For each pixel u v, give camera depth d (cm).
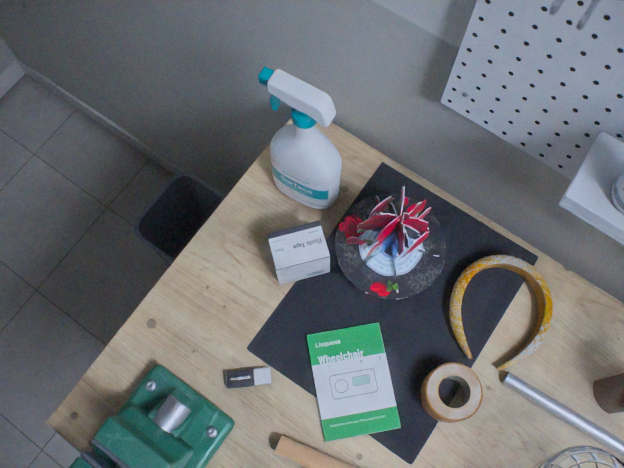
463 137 82.5
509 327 87.7
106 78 159.2
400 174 96.0
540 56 58.8
